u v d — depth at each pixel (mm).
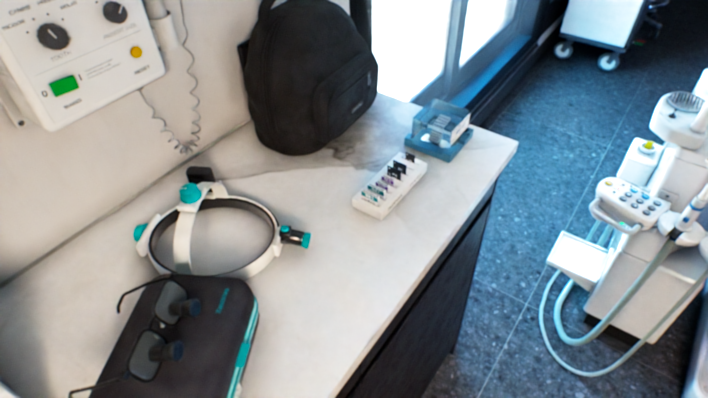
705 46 3295
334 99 890
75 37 606
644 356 1646
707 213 1308
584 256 1656
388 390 1005
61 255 792
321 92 870
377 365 842
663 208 1146
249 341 630
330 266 767
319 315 701
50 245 790
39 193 740
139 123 839
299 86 861
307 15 881
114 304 720
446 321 1271
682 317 1754
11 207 712
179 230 702
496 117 2708
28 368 647
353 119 984
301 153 961
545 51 3277
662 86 2924
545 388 1569
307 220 842
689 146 1129
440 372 1614
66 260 784
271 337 676
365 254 784
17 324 697
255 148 995
